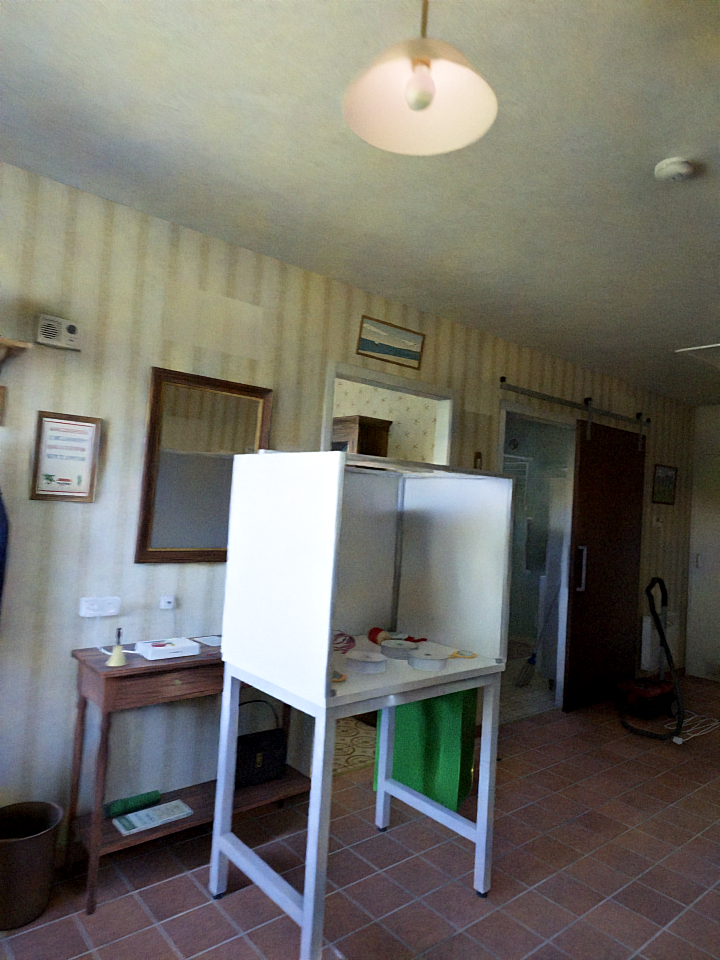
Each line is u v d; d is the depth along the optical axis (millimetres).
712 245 2483
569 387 4513
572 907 2273
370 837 2652
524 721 4237
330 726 1813
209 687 2333
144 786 2530
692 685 5463
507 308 3395
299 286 2985
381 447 4464
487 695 2327
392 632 2760
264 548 2072
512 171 2029
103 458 2408
